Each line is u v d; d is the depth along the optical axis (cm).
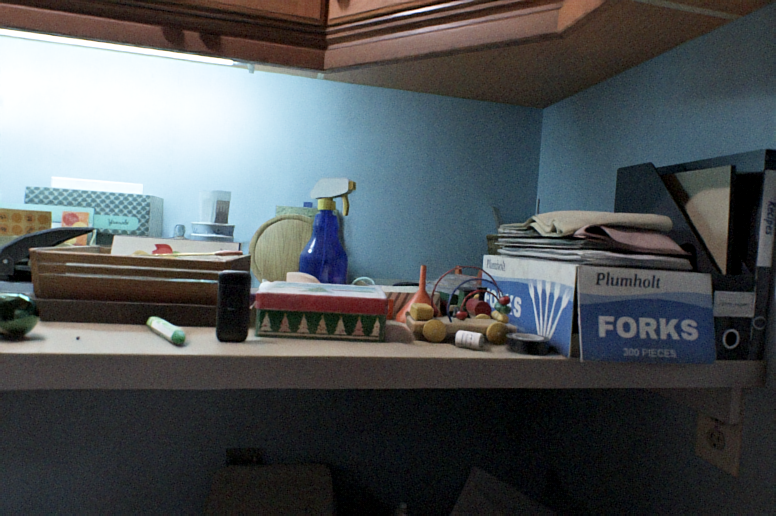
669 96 93.6
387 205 130.3
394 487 134.2
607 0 61.3
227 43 90.1
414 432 134.7
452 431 137.1
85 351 53.2
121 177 116.2
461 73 113.9
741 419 75.5
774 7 74.3
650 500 92.7
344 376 58.8
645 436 94.8
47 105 112.2
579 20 67.1
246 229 122.8
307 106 124.7
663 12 79.6
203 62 117.8
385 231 130.5
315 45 94.3
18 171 111.6
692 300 66.0
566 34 71.7
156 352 54.6
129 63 115.5
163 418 120.6
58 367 52.1
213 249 90.2
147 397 119.6
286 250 113.3
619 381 67.0
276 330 66.1
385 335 72.8
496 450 140.3
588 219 71.2
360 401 131.1
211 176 120.5
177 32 88.2
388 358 59.8
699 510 82.2
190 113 118.8
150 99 116.8
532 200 139.2
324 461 129.7
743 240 73.5
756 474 73.1
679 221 76.8
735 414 75.4
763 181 71.0
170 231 119.0
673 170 86.4
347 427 130.7
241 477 120.6
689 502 84.2
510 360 63.3
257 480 120.6
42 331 61.2
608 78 111.0
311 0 92.0
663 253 73.0
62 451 116.1
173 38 88.1
